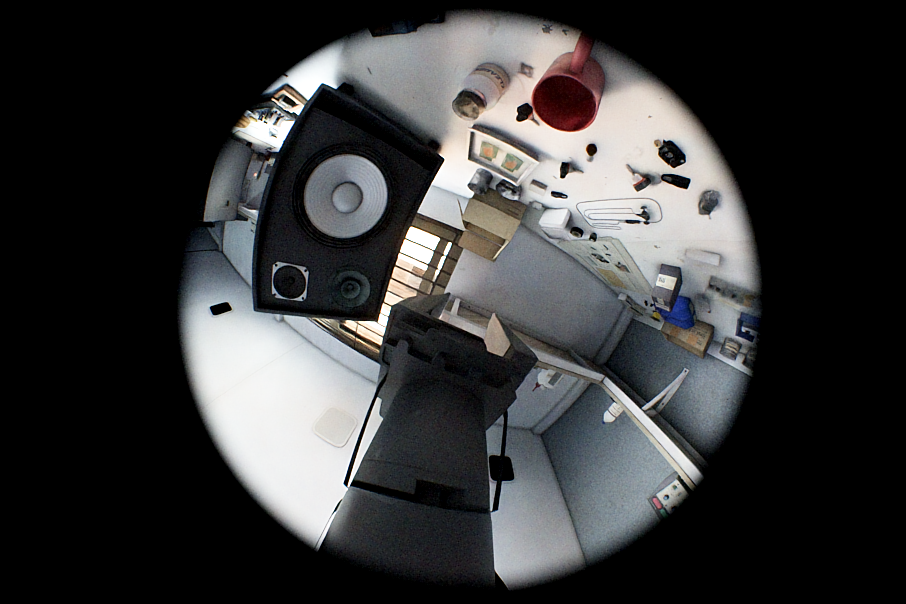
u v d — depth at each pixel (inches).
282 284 9.87
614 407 22.64
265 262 7.69
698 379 10.46
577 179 10.71
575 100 3.78
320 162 7.48
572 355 35.32
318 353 36.87
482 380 3.07
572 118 4.20
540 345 32.59
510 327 35.29
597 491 15.69
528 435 44.43
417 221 31.98
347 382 35.42
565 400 42.02
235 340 16.27
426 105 7.80
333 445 18.60
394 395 3.13
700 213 3.25
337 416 24.96
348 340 38.97
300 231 9.29
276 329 31.04
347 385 34.58
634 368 27.57
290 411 17.85
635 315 33.03
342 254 13.52
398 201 14.76
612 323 36.86
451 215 30.13
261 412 12.22
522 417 45.35
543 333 36.97
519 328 35.38
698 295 8.59
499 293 34.35
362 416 29.23
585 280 33.65
